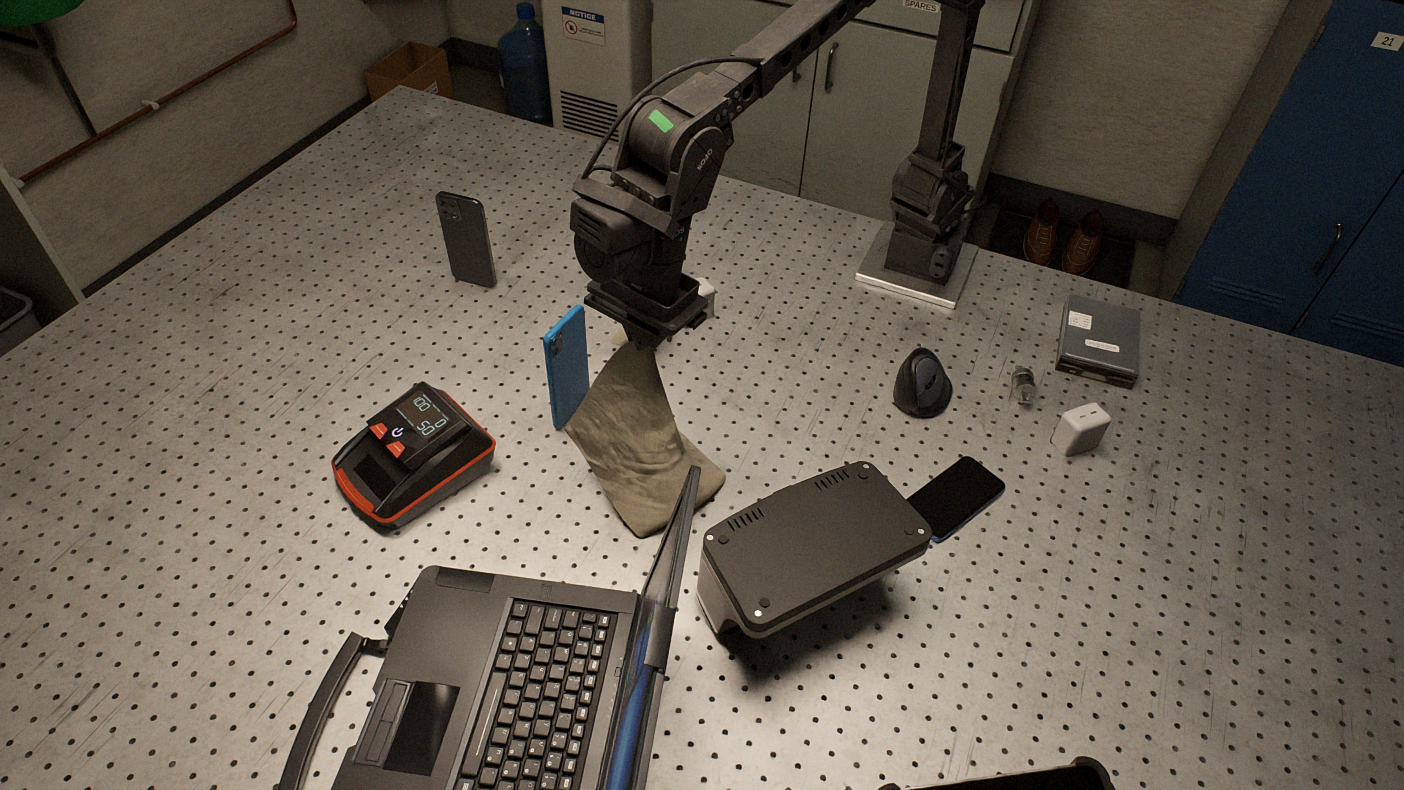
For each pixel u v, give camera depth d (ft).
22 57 6.697
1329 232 6.984
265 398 3.777
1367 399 3.970
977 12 3.442
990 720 2.907
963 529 3.422
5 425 3.633
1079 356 3.989
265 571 3.205
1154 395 3.948
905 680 2.993
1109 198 9.090
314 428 3.671
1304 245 7.128
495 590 3.093
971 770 2.794
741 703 2.921
